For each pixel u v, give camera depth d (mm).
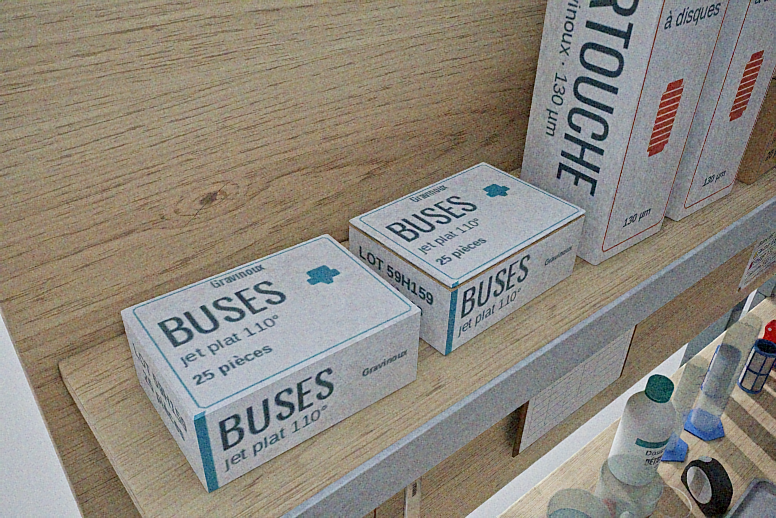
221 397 279
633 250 465
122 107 324
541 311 408
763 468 1072
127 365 363
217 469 293
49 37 290
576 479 1047
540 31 502
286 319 321
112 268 362
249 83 363
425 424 316
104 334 378
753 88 469
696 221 499
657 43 367
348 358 313
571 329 374
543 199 421
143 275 376
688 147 469
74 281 351
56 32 291
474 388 355
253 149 385
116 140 330
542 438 898
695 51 396
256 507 293
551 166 449
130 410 337
